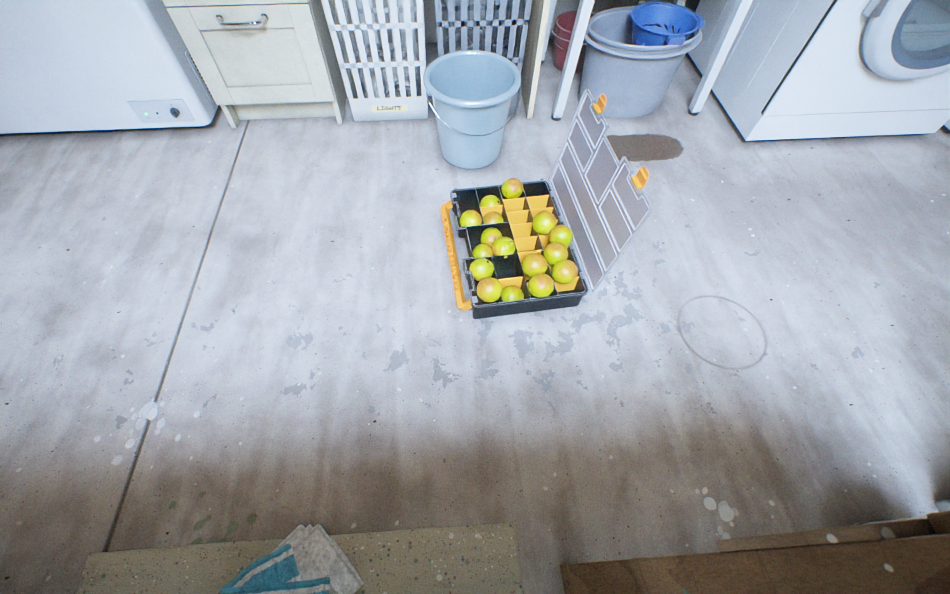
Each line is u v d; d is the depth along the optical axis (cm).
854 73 128.6
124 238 126.5
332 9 134.5
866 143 150.7
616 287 117.3
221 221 130.3
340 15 126.3
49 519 86.4
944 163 145.1
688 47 138.7
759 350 107.1
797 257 123.1
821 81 130.1
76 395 100.5
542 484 90.1
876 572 34.9
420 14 127.4
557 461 92.6
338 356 106.0
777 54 132.0
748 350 107.1
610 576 67.4
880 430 96.4
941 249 124.8
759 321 111.6
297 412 98.4
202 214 131.8
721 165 144.3
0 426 96.5
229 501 88.3
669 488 89.8
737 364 105.0
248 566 80.2
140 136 152.2
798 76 128.2
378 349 107.1
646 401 99.9
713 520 86.5
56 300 114.8
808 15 120.4
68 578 81.1
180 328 110.7
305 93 143.3
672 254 123.6
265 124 156.0
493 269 112.4
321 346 107.5
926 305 114.3
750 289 117.1
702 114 159.7
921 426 96.9
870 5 111.1
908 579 32.9
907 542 33.1
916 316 112.5
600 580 69.8
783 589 41.8
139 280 118.4
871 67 124.2
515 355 106.2
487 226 121.2
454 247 121.3
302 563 81.0
